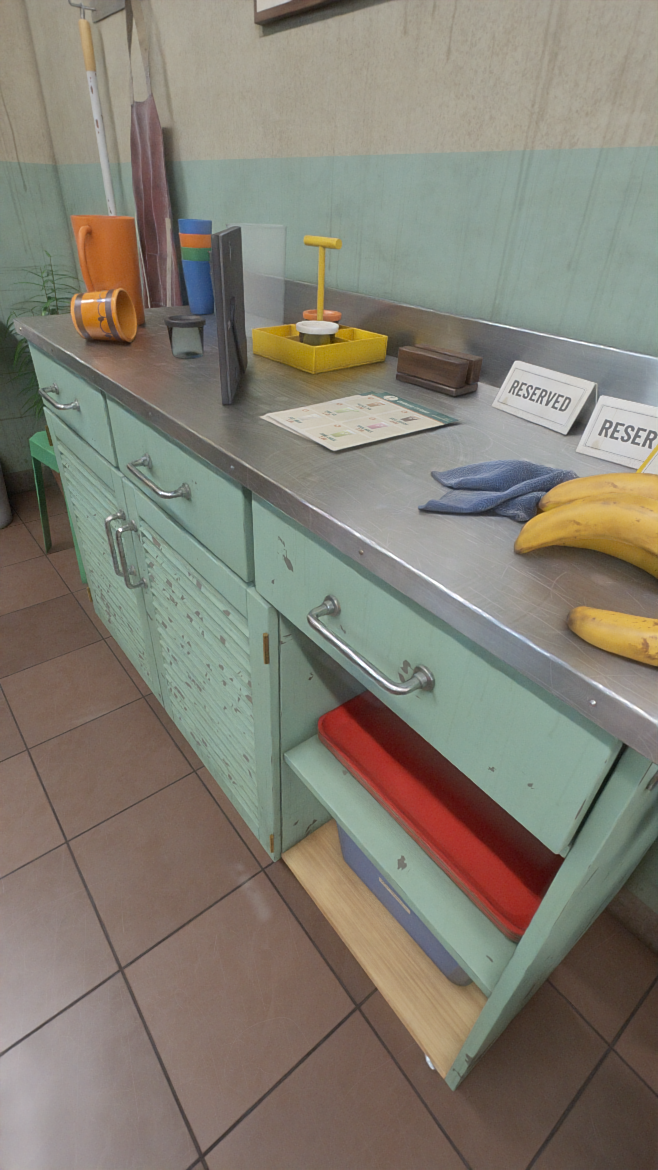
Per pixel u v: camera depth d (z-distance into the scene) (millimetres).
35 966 985
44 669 1591
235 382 803
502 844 753
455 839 756
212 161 1292
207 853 1166
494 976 639
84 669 1597
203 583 856
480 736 459
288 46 1004
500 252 822
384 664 535
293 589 630
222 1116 835
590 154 689
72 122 1802
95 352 973
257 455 616
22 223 2045
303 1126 829
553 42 681
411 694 517
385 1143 817
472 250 856
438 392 850
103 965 991
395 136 895
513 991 582
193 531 812
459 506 513
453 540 477
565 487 458
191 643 1012
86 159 1812
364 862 954
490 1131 832
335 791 831
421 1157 807
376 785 814
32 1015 927
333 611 566
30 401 2342
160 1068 877
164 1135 815
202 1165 792
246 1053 897
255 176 1192
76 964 990
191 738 1241
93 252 1072
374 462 613
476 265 859
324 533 520
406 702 527
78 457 1235
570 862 451
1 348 2189
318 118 1005
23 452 2420
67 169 1959
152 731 1423
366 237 1010
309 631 633
